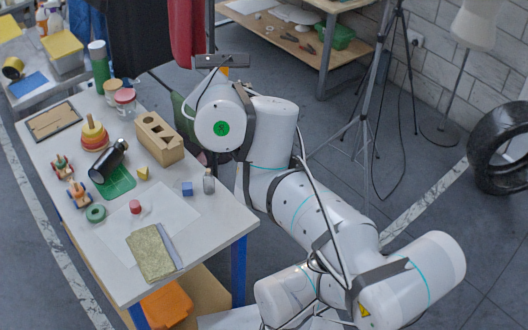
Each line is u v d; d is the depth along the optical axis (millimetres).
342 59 3294
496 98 2839
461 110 3139
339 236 638
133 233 1305
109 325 1933
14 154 2720
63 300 1997
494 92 2831
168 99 3224
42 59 1950
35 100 1749
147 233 1307
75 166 1510
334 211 675
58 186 1435
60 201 1388
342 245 631
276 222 780
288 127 818
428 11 2966
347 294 585
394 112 3268
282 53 3783
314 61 3241
